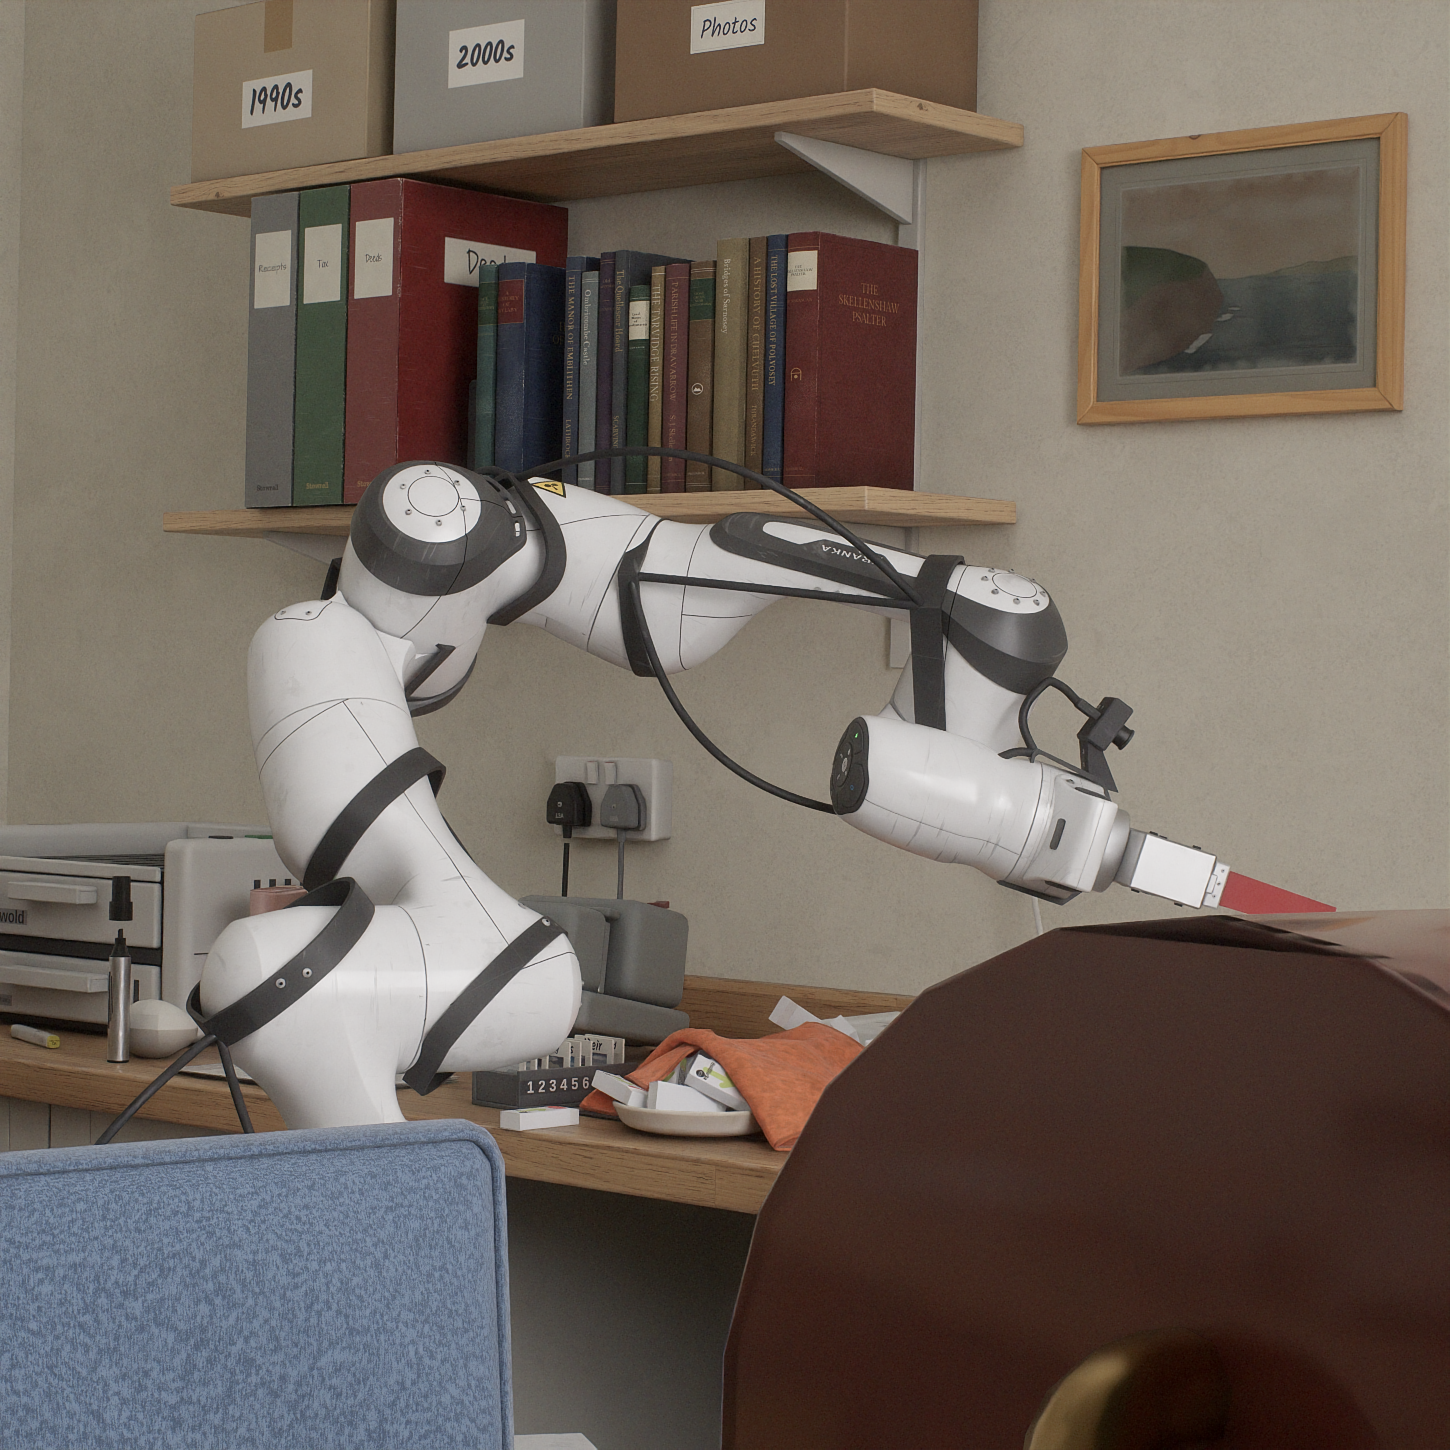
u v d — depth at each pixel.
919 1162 0.285
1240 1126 0.254
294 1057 2.096
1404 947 0.251
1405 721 2.900
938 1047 0.283
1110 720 2.293
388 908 2.157
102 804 4.108
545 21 3.296
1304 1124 0.249
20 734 4.221
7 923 3.350
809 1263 0.297
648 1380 3.096
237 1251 1.493
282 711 2.232
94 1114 3.034
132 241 4.083
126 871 3.229
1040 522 3.164
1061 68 3.153
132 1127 2.997
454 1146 1.591
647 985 3.157
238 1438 1.495
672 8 3.168
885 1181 0.288
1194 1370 0.253
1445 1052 0.238
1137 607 3.089
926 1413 0.283
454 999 2.132
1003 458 3.194
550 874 3.591
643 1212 3.087
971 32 3.185
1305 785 2.966
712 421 3.149
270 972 2.084
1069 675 3.139
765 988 3.360
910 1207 0.286
